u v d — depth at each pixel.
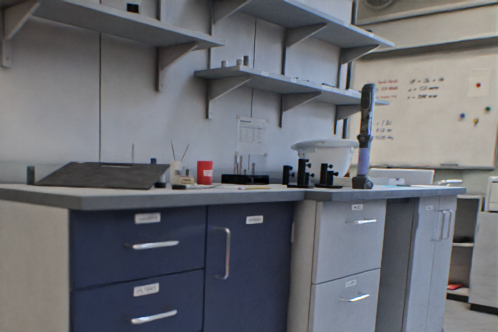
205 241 1.367
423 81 4.263
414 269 2.188
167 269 1.278
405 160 4.422
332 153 2.128
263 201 1.462
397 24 4.275
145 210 1.202
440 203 2.297
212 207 1.363
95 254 1.119
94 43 1.619
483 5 3.848
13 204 1.225
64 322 1.125
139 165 1.526
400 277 2.208
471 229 4.126
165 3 1.772
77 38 1.575
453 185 2.744
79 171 1.471
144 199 1.153
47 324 1.173
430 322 2.412
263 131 2.275
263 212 1.523
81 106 1.616
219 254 1.409
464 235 4.165
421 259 2.228
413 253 2.163
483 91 3.976
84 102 1.622
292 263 1.683
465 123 4.082
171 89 1.868
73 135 1.610
